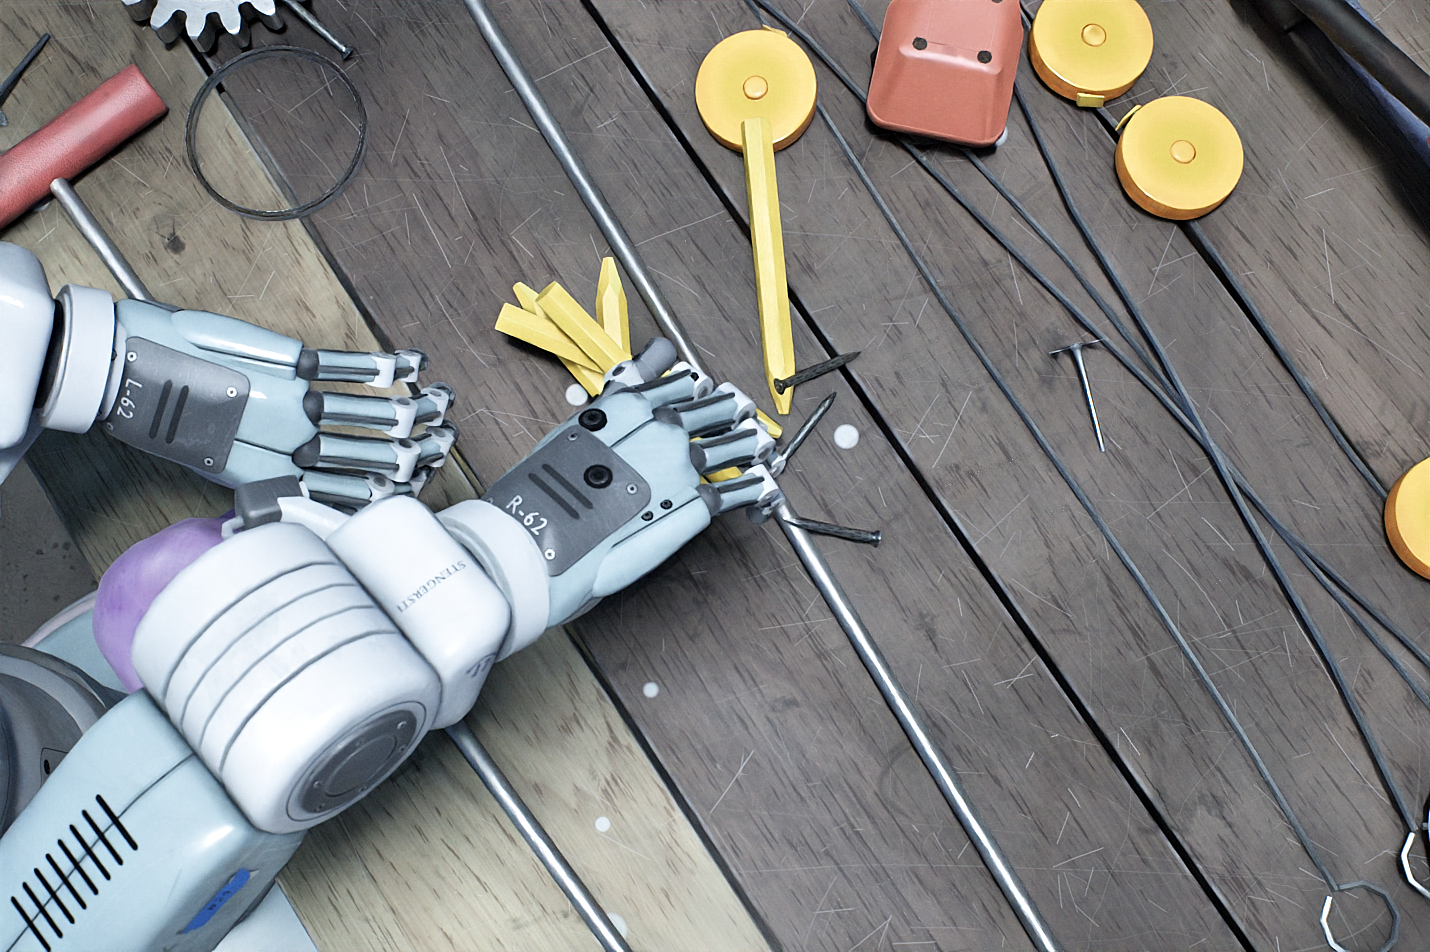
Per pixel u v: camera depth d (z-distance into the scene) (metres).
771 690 0.789
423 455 0.643
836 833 0.776
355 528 0.526
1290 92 0.835
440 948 0.773
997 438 0.808
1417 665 0.783
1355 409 0.805
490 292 0.827
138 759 0.504
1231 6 0.844
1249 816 0.773
